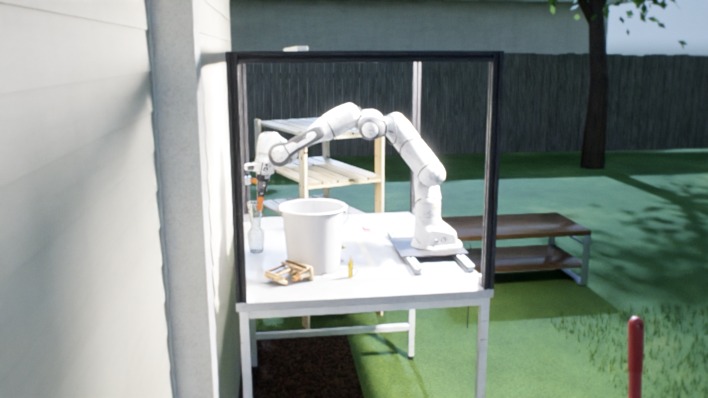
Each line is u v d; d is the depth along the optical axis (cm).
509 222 518.5
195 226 200.9
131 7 162.2
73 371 108.7
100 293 126.5
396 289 248.0
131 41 162.3
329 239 261.3
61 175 105.8
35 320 91.1
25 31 91.2
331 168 455.6
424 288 248.9
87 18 121.7
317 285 252.6
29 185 91.7
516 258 518.8
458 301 247.5
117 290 139.3
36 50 95.0
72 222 111.4
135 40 167.3
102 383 126.6
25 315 87.8
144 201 171.7
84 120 119.0
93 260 121.6
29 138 91.4
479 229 498.4
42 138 96.6
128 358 148.3
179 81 191.3
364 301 241.1
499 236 483.2
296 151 274.3
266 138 282.9
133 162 159.6
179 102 192.6
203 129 206.8
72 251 110.0
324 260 262.7
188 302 205.8
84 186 117.9
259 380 359.0
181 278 203.8
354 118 275.4
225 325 277.7
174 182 197.3
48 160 98.4
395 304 244.2
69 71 110.1
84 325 114.8
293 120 482.8
